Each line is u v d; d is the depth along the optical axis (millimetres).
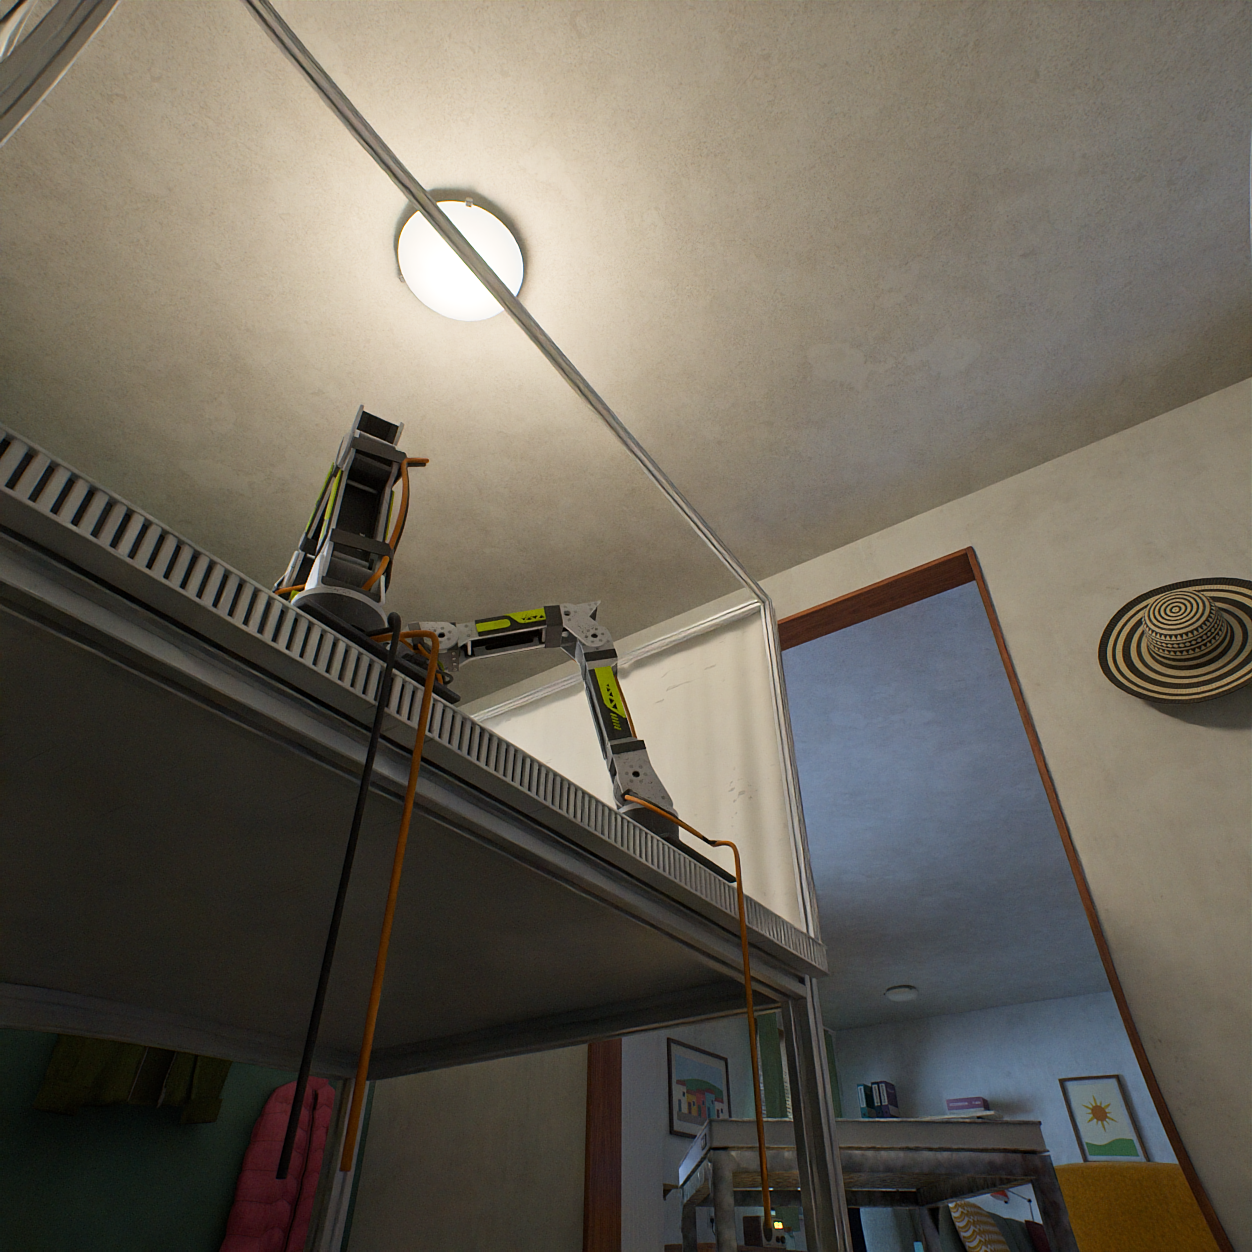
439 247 1910
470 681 3410
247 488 2585
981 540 2517
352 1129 539
